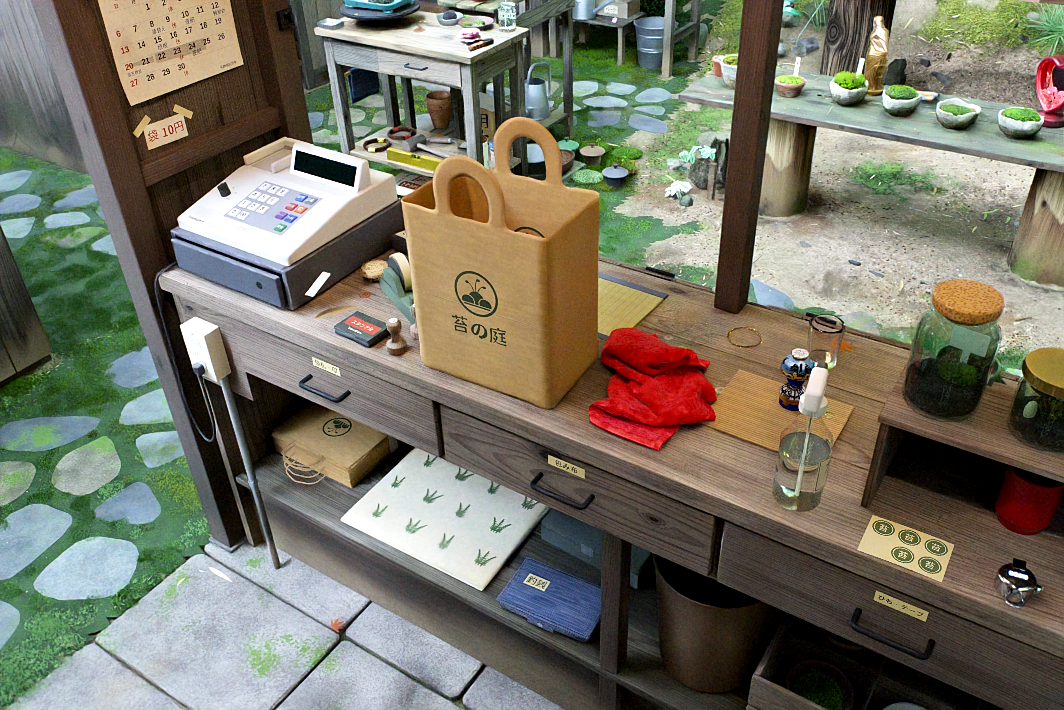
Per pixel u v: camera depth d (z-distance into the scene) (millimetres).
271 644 2154
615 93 5043
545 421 1485
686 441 1435
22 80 4274
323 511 2155
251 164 1970
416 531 2079
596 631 1857
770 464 1387
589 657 1807
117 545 2421
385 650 2131
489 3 3740
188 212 1870
